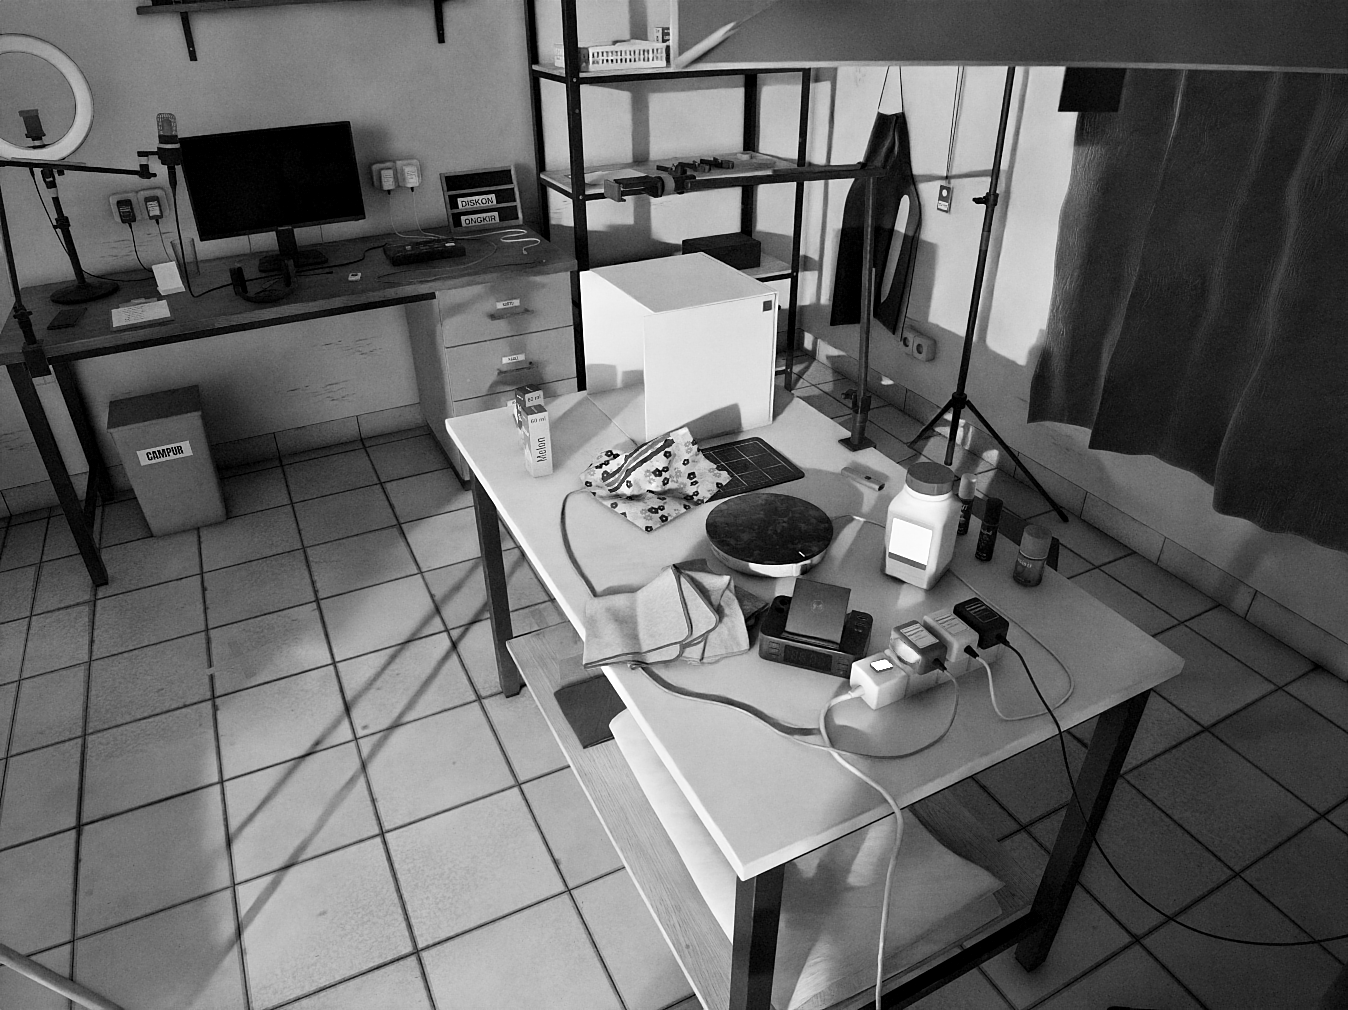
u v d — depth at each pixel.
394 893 1.728
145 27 2.493
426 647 2.361
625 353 1.921
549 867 1.782
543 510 1.531
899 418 3.516
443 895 1.725
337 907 1.700
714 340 1.650
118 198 2.633
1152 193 2.103
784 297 3.977
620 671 1.184
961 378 2.833
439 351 2.818
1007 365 3.014
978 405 3.186
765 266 3.487
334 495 3.038
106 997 1.530
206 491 2.818
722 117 3.444
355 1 2.708
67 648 2.353
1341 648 2.197
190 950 1.615
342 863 1.786
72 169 2.132
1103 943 1.619
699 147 3.460
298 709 2.163
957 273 3.117
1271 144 1.803
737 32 0.428
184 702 2.180
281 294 2.470
